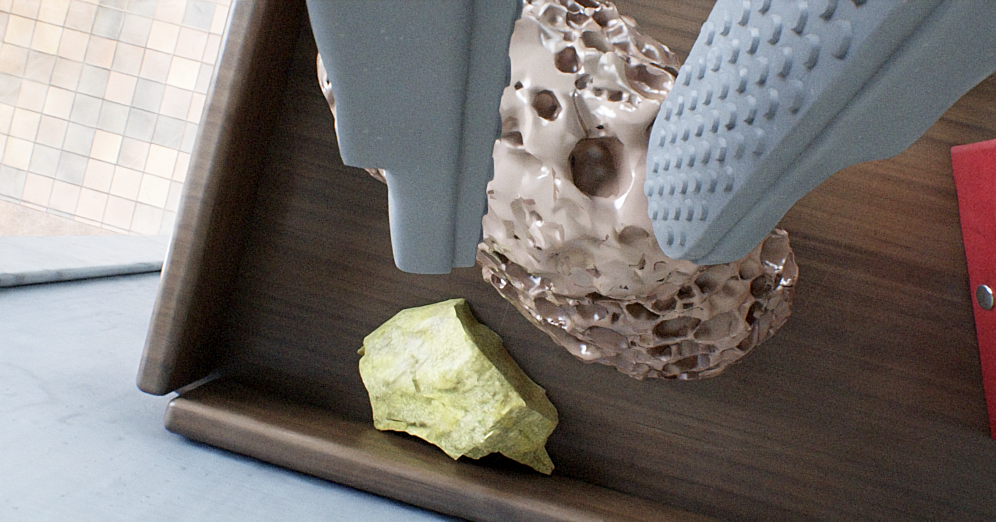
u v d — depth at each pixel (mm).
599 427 238
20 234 1236
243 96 211
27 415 202
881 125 66
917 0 51
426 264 91
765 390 235
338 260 242
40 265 360
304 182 243
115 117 1224
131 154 1223
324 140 242
